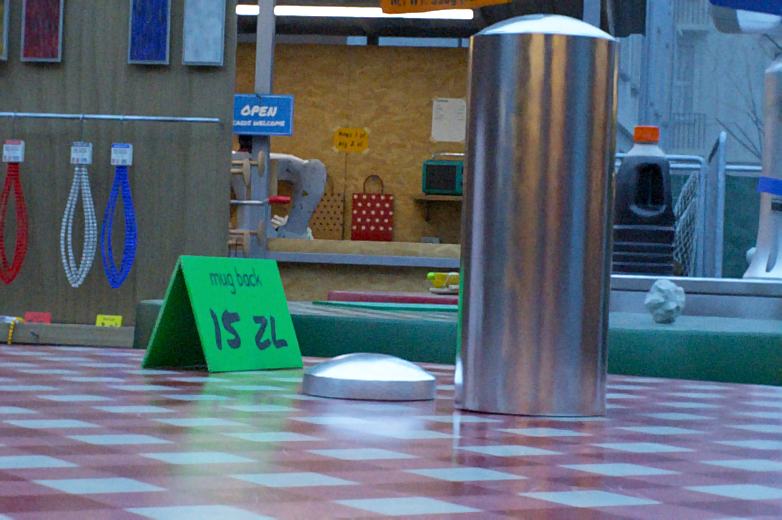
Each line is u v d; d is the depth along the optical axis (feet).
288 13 24.945
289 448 1.205
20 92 15.161
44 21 15.056
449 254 19.598
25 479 0.982
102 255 14.796
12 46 15.179
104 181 15.053
